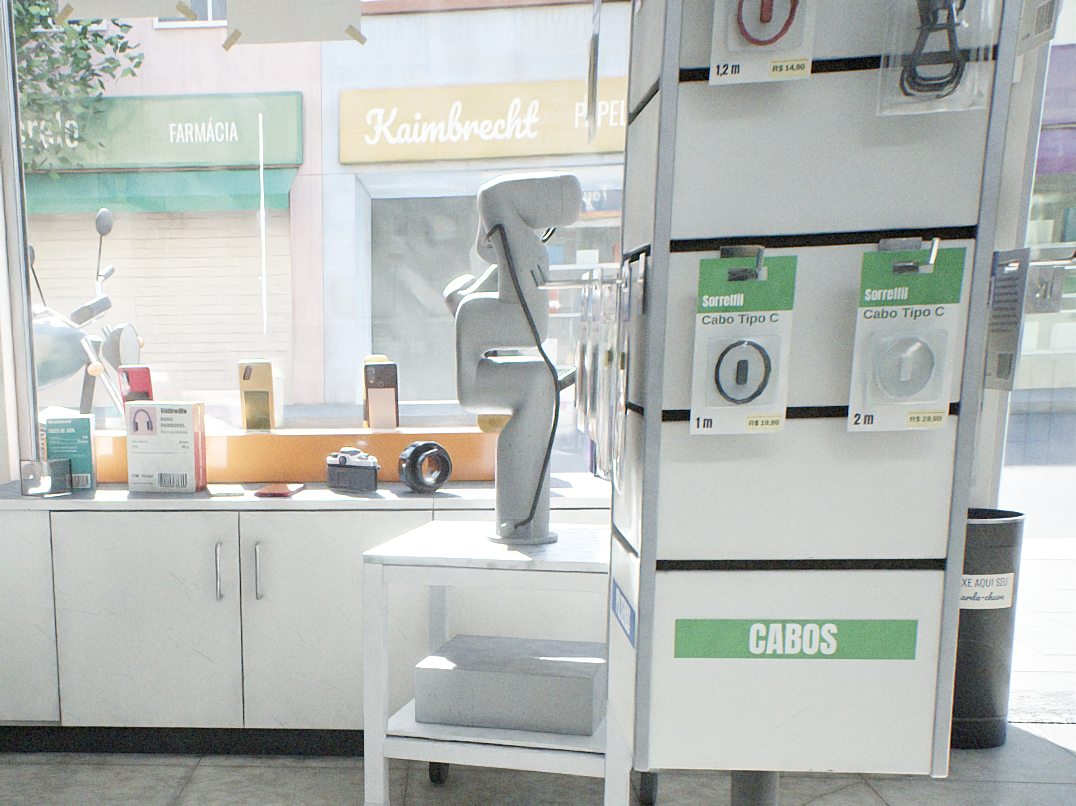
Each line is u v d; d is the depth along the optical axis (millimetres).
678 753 1327
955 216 1216
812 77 1207
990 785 2905
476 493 3043
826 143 1215
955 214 1216
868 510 1268
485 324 2480
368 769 2531
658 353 1258
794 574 1285
